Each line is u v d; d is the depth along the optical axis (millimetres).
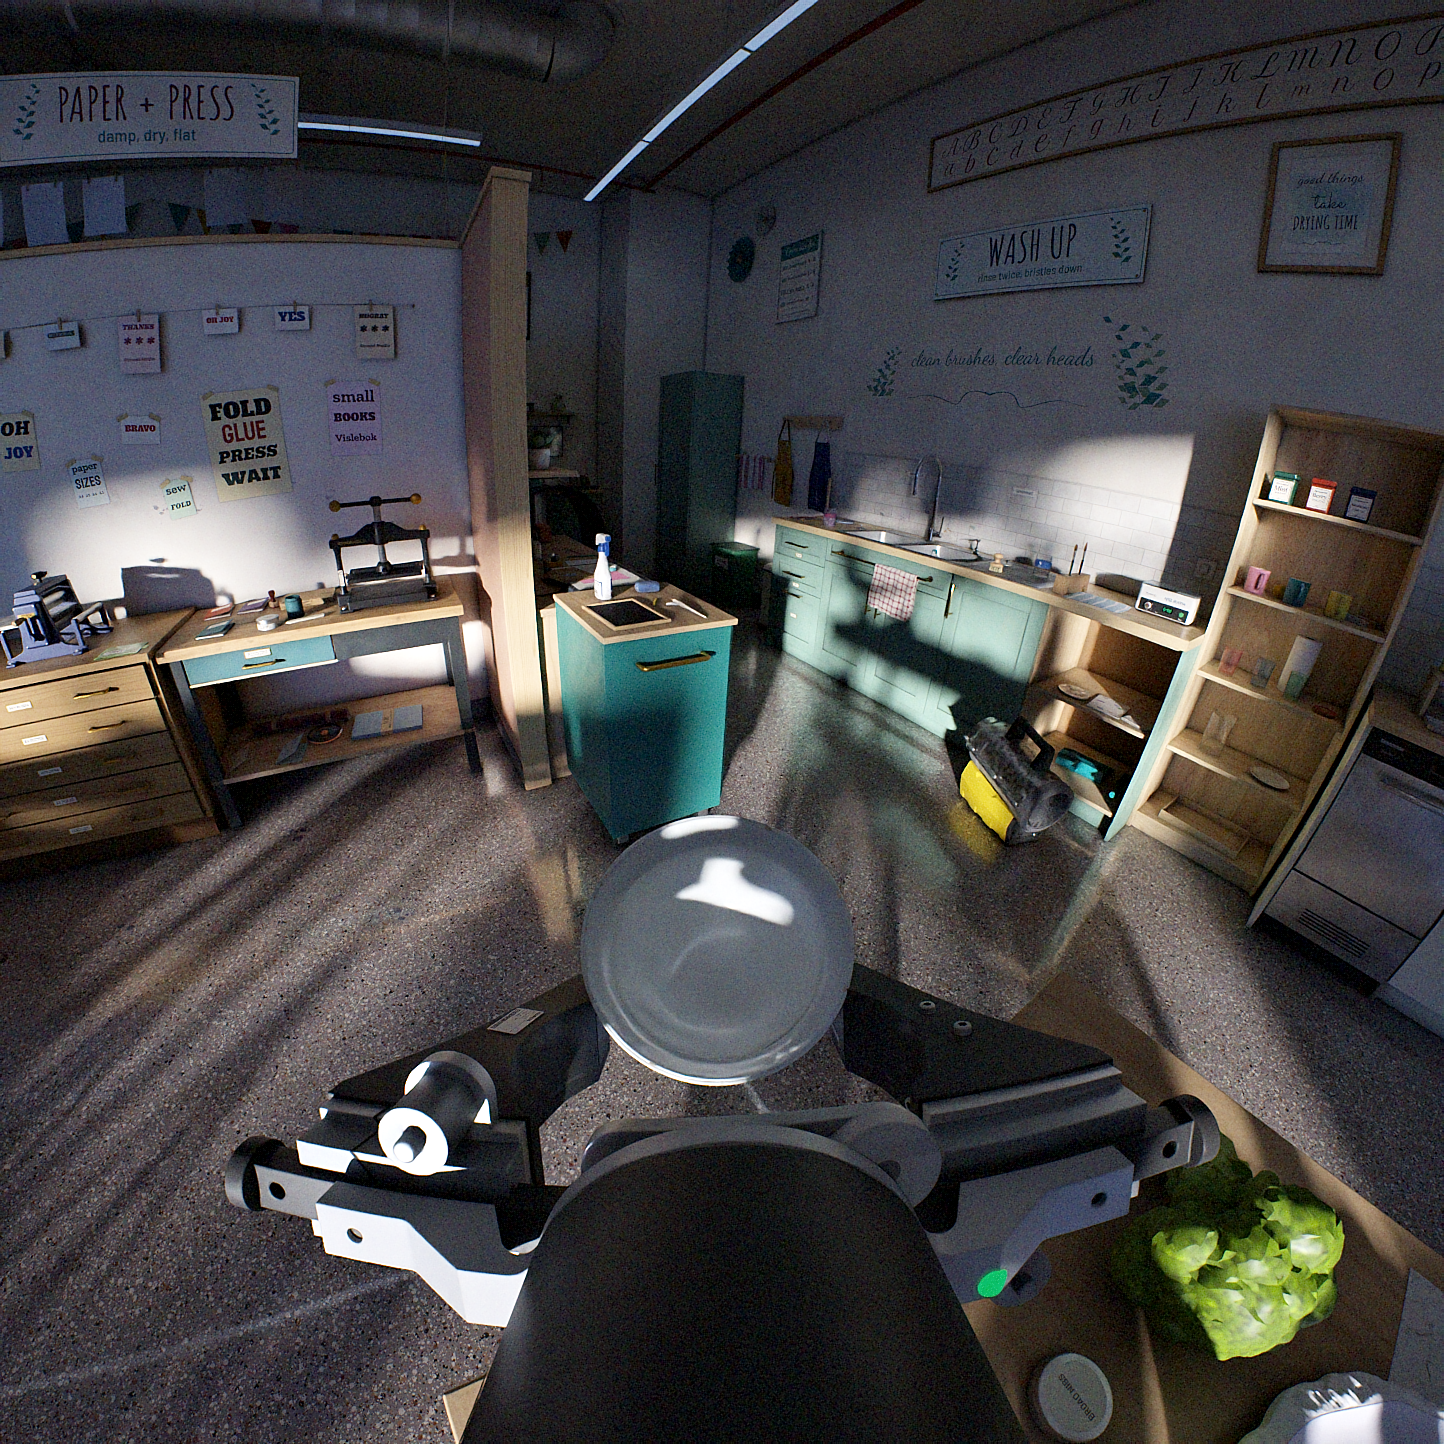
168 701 1467
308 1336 569
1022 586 2140
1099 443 2197
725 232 4113
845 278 3207
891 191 2717
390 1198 64
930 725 2833
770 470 4323
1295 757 1702
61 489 1359
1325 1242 169
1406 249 1013
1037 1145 71
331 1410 480
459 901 1606
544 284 4343
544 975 1398
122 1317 481
